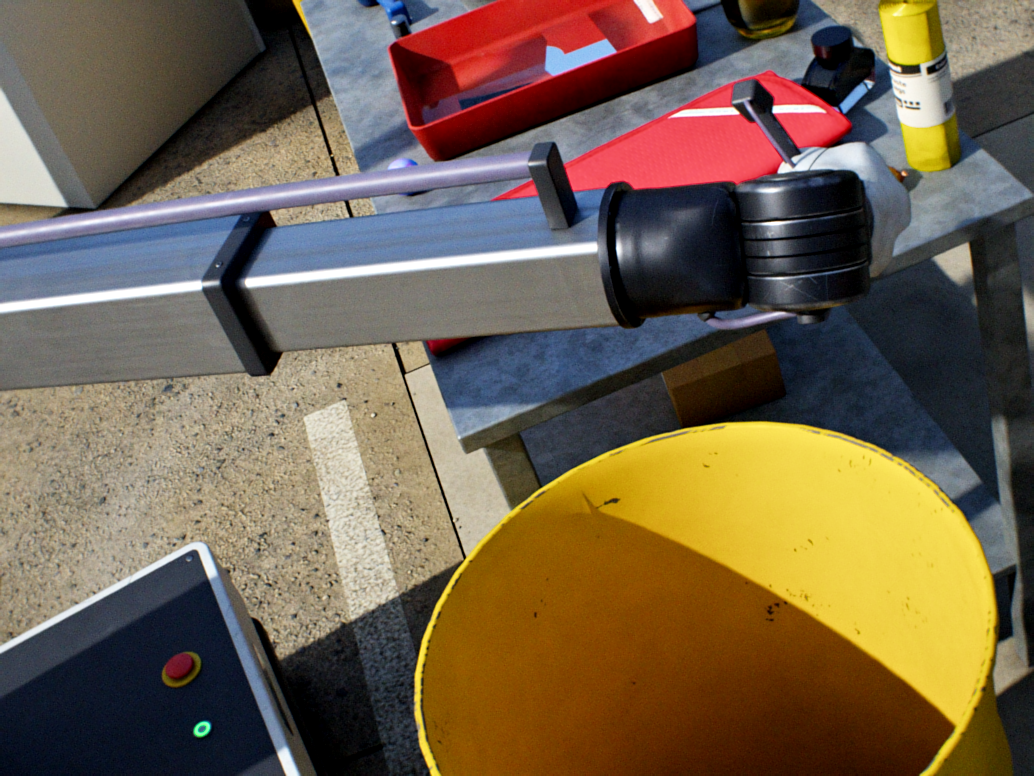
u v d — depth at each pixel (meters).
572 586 1.118
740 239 0.776
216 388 2.380
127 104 3.059
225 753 1.434
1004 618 1.566
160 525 2.154
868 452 0.998
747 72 1.389
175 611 1.617
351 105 1.595
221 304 0.871
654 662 1.209
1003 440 1.299
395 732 1.718
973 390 1.845
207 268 0.878
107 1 2.970
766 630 1.201
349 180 0.828
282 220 2.732
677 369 1.677
